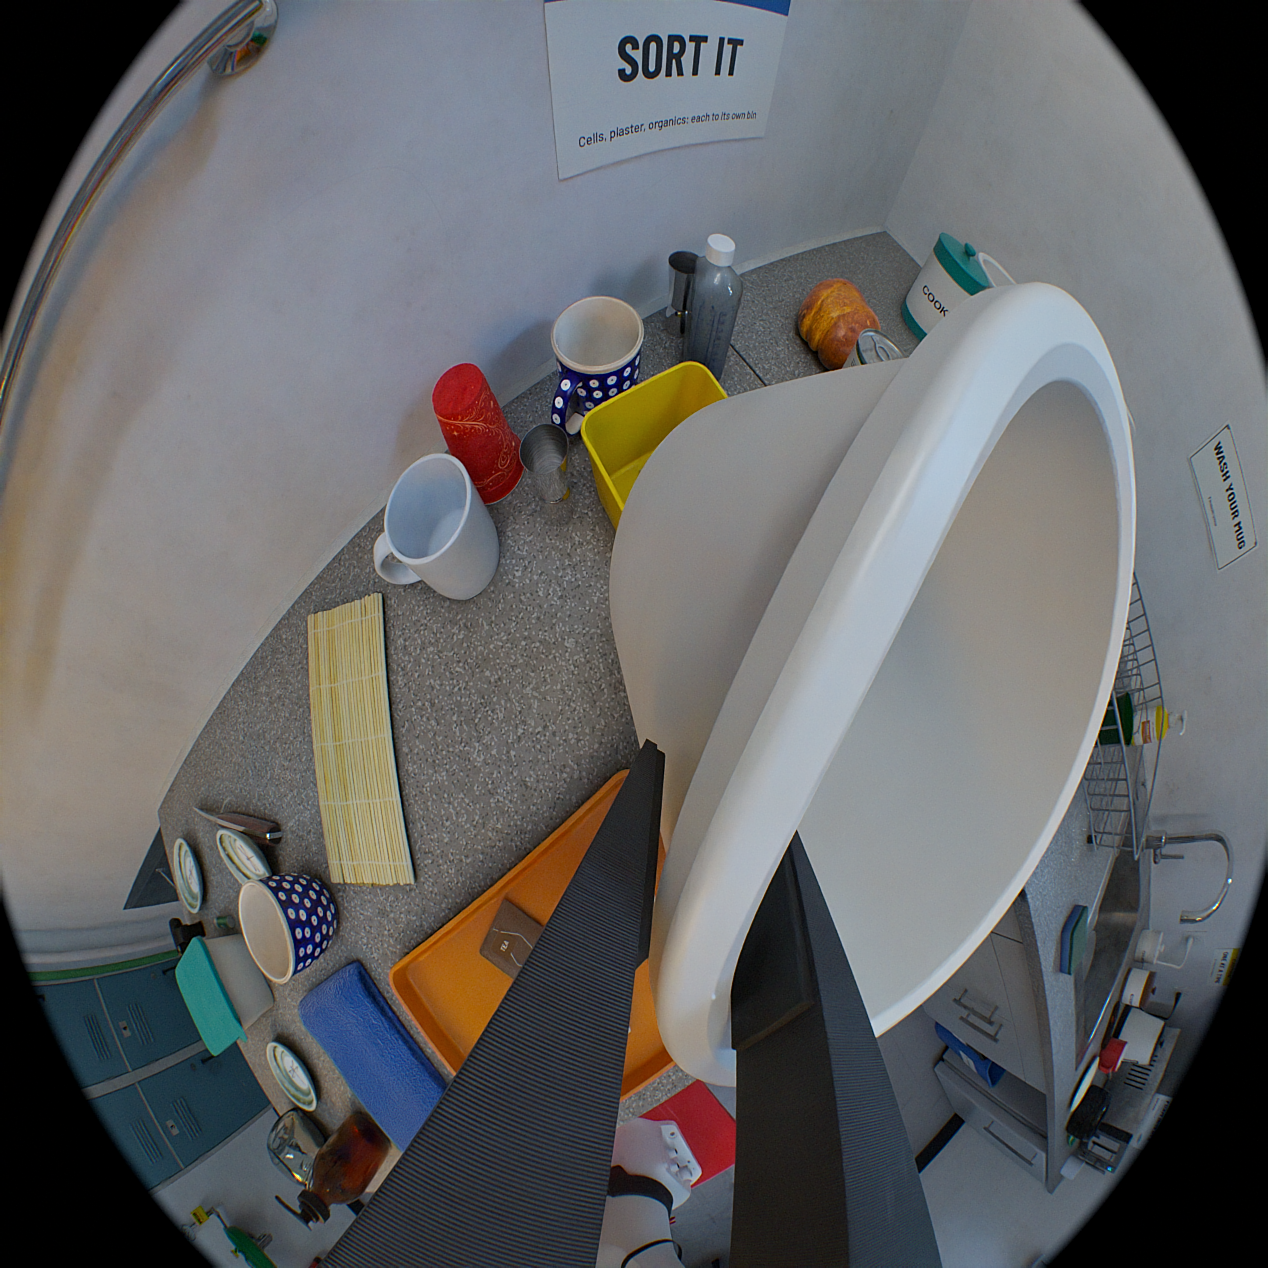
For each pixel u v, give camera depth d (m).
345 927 0.292
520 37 0.129
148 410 0.111
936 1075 0.872
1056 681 0.080
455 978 0.289
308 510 0.320
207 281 0.106
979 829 0.100
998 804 0.096
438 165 0.183
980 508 0.102
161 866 0.340
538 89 0.173
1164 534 0.216
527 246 0.292
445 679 0.353
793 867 0.056
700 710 0.058
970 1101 0.570
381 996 0.275
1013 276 0.363
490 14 0.104
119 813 0.199
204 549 0.227
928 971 0.082
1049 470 0.061
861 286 0.495
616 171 0.273
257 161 0.082
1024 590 0.092
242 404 0.191
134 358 0.079
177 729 0.287
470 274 0.278
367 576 0.372
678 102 0.230
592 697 0.353
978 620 0.119
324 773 0.318
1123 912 0.284
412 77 0.115
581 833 0.326
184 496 0.180
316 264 0.172
